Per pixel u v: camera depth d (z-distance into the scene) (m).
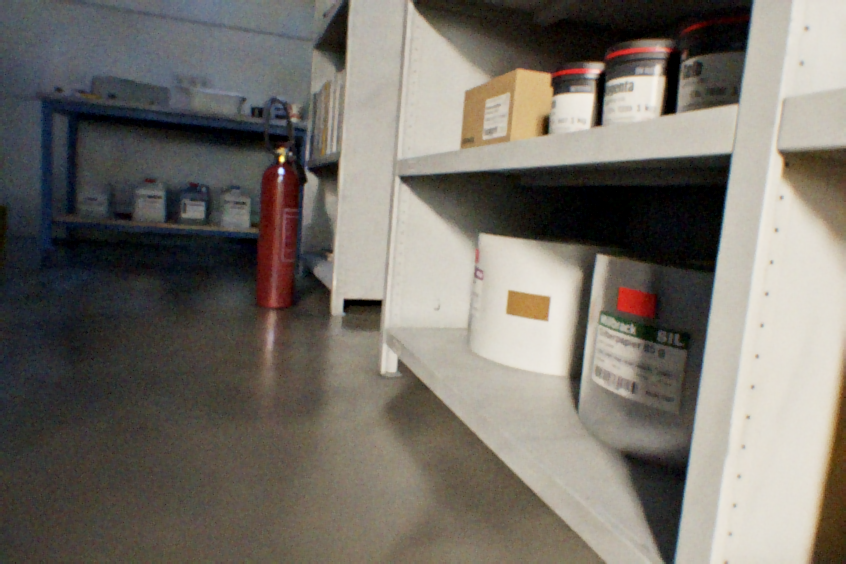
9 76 3.757
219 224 3.771
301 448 1.008
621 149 0.604
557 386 1.071
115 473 0.870
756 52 0.452
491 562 0.727
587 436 0.839
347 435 1.079
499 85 1.118
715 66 0.606
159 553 0.691
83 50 3.860
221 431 1.051
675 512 0.639
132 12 3.920
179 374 1.345
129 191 4.056
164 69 4.019
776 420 0.496
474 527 0.804
